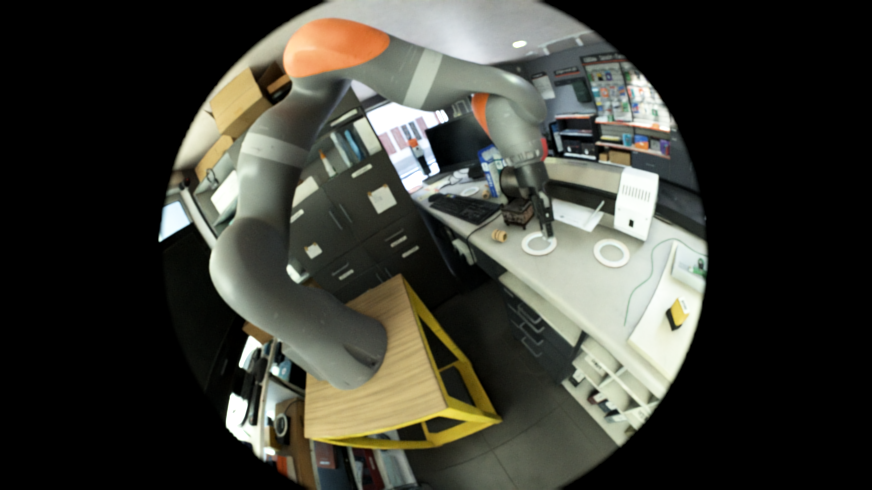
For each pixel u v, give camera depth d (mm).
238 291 195
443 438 691
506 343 1164
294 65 151
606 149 2255
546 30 915
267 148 193
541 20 707
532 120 279
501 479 452
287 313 267
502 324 1295
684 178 895
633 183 304
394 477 524
